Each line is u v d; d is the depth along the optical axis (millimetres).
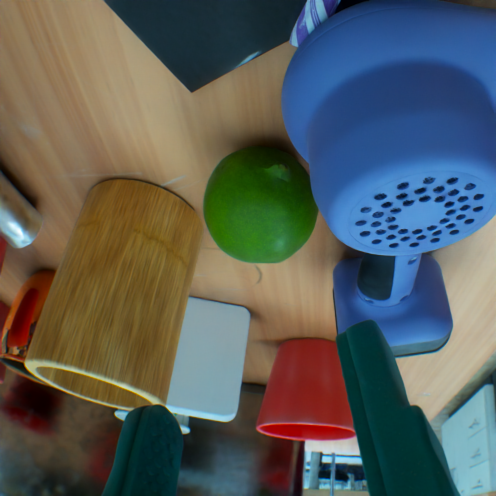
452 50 152
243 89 237
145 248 267
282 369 448
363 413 88
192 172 287
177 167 284
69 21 208
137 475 93
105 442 504
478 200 152
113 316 231
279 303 415
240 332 404
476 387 3164
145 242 269
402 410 84
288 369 444
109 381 212
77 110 252
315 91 161
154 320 248
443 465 74
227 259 362
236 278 384
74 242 264
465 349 491
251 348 509
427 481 67
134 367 224
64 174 296
